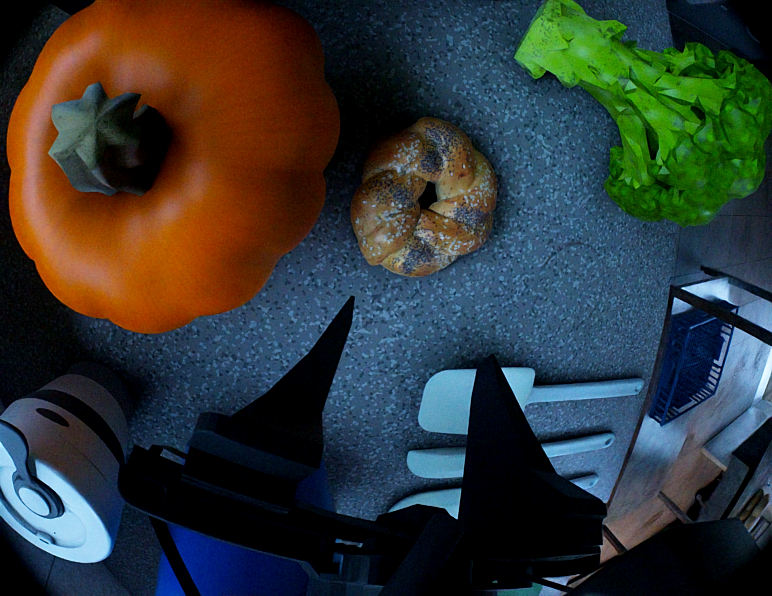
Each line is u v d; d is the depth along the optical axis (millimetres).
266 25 118
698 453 2358
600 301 308
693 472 2470
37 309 200
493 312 283
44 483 122
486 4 211
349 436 288
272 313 245
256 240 145
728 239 1649
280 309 245
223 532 87
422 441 306
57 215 112
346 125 220
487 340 290
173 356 237
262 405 94
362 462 299
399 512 114
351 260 247
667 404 1427
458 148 211
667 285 328
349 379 272
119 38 95
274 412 93
